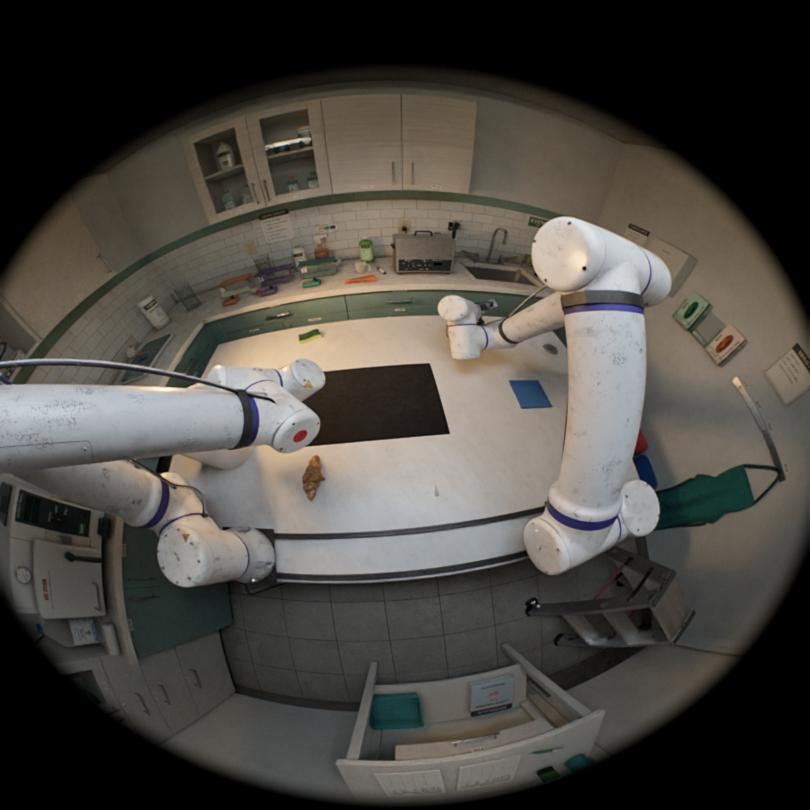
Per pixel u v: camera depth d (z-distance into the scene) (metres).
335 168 0.551
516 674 0.621
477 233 1.171
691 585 0.548
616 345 0.223
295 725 0.416
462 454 0.772
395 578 0.586
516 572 1.167
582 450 0.317
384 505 0.695
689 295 0.542
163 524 0.369
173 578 0.306
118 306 0.764
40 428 0.068
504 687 0.556
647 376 1.072
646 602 0.438
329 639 0.979
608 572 1.075
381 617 1.065
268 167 0.460
